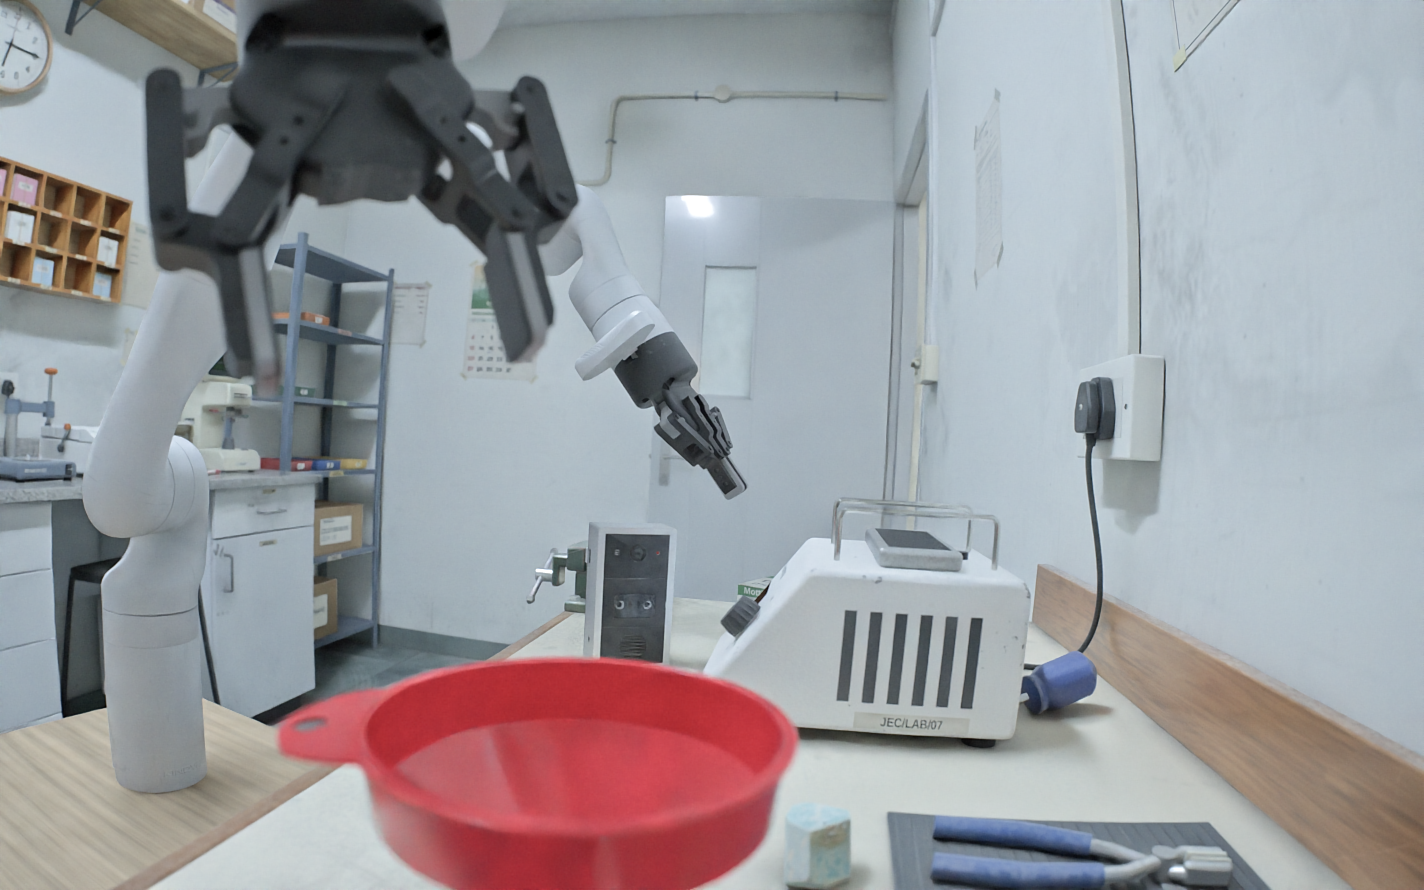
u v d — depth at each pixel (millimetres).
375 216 3504
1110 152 677
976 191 1356
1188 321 522
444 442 3435
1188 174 512
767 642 475
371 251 3507
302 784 351
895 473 2966
